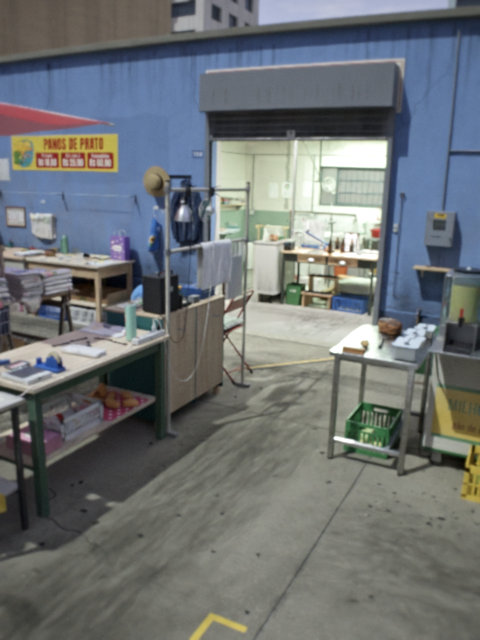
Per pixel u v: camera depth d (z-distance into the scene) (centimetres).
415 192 548.3
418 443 396.7
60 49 697.3
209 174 646.3
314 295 854.6
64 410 351.7
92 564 261.5
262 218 1149.3
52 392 291.8
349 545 281.6
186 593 245.0
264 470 354.4
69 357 324.5
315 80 547.9
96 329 383.0
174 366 407.6
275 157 1109.4
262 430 411.7
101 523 293.7
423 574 260.5
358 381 519.7
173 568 261.0
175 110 650.0
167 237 364.5
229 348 610.7
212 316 447.8
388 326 393.7
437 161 533.0
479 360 335.4
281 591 247.9
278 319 745.4
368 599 243.9
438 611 236.9
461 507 317.1
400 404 467.4
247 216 462.5
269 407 454.2
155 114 663.2
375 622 230.5
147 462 359.8
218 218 672.4
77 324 690.9
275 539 285.2
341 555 273.7
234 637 221.1
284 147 1096.7
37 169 765.2
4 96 766.8
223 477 344.5
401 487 337.7
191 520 299.3
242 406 454.7
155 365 379.5
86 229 747.2
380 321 400.3
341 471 355.5
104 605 235.8
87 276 670.9
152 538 282.8
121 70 672.1
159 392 382.8
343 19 536.8
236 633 223.2
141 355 358.6
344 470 356.8
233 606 238.1
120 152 697.1
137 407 370.4
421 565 267.0
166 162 669.9
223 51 608.1
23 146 768.6
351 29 542.9
